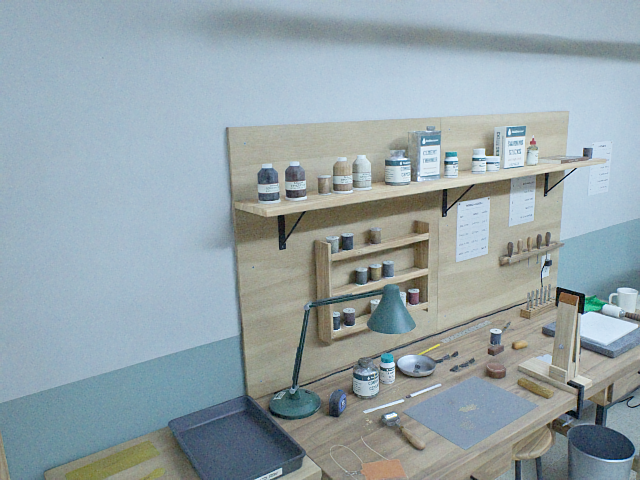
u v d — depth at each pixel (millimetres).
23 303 1327
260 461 1414
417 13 1907
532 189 2471
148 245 1486
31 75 1252
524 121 2348
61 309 1382
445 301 2250
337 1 1704
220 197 1587
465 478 1504
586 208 2824
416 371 1894
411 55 1925
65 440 1447
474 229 2275
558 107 2514
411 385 1823
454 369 1909
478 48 2124
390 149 1920
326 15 1689
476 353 2042
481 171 2031
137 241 1466
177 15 1422
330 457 1458
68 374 1421
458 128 2109
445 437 1526
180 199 1516
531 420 1597
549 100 2462
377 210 1935
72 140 1327
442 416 1630
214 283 1626
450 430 1558
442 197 2125
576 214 2776
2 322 1308
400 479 1362
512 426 1570
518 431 1551
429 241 2009
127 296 1477
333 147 1771
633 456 2258
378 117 1887
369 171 1719
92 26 1308
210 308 1633
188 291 1580
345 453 1473
